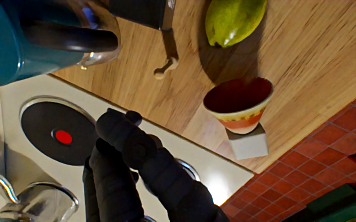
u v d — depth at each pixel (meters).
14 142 0.405
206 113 0.297
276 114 0.279
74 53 0.176
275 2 0.212
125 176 0.063
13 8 0.117
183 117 0.309
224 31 0.178
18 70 0.129
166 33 0.244
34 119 0.352
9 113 0.363
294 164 1.399
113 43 0.154
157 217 0.477
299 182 1.479
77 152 0.384
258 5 0.165
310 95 0.258
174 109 0.303
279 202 1.631
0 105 0.351
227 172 0.356
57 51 0.153
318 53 0.231
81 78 0.302
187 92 0.283
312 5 0.210
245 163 0.339
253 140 0.240
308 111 0.270
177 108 0.302
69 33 0.119
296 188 1.517
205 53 0.249
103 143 0.071
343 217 1.357
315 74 0.244
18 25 0.119
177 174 0.057
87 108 0.330
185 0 0.223
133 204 0.057
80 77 0.301
